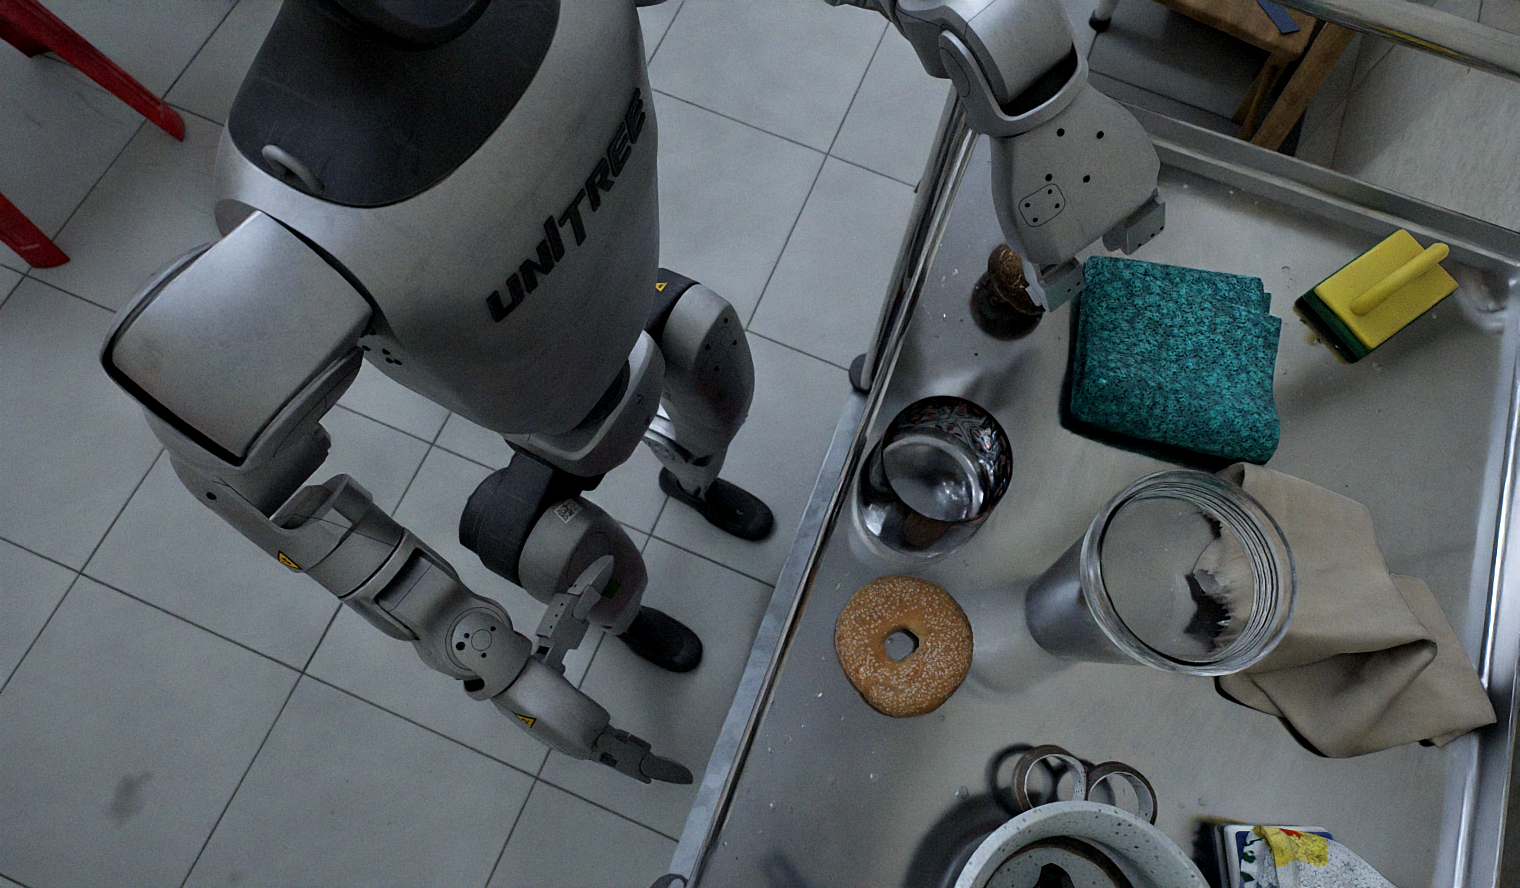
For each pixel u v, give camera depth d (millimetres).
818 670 584
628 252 516
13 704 1347
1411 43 630
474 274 398
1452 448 650
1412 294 668
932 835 556
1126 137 460
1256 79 1645
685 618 1423
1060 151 452
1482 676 598
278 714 1357
